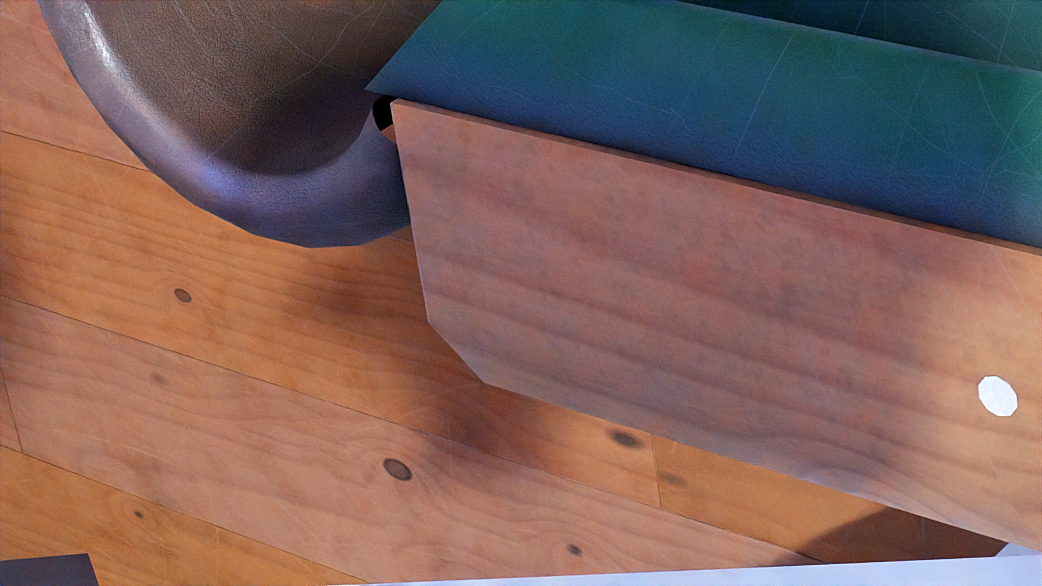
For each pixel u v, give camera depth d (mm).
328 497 2362
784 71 729
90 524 2612
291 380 2322
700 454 2054
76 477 2592
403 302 2189
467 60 797
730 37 738
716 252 763
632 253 784
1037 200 692
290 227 875
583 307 806
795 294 752
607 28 762
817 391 762
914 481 762
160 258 2362
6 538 2718
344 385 2281
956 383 730
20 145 2417
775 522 2036
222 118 907
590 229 790
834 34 720
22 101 2387
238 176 888
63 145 2378
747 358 774
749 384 777
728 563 2087
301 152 891
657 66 754
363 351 2247
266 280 2285
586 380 824
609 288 796
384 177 838
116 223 2379
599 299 800
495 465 2206
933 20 745
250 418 2381
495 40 788
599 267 794
